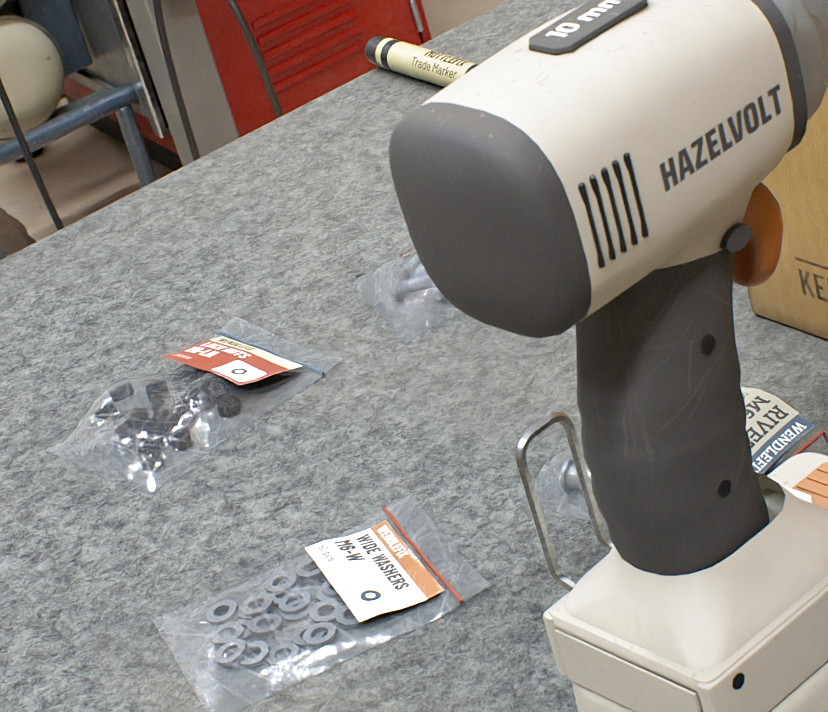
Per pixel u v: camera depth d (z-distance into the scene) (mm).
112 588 898
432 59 1204
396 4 3081
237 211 1150
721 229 645
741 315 948
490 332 988
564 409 922
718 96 619
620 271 611
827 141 854
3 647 879
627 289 640
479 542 861
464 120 597
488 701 782
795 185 881
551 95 599
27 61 2900
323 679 816
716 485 670
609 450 662
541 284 600
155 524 928
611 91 601
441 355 982
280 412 977
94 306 1103
